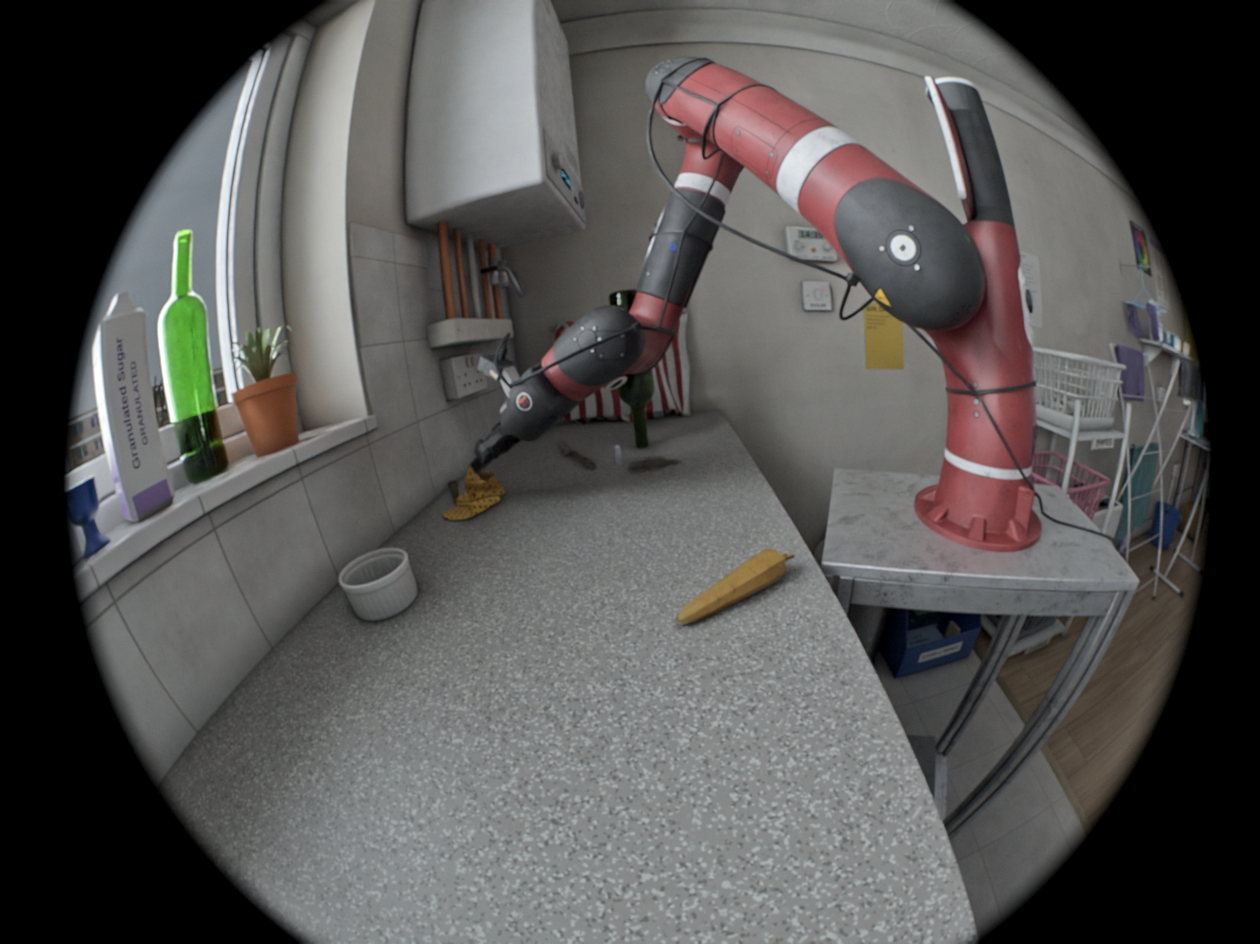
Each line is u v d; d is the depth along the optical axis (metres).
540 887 0.130
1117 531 0.908
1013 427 0.334
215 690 0.202
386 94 0.412
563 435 1.081
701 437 0.909
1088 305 0.869
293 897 0.074
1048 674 0.845
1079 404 0.660
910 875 0.099
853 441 1.200
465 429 0.853
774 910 0.107
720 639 0.314
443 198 0.563
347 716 0.235
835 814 0.152
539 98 0.495
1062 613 0.276
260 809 0.125
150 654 0.135
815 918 0.096
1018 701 0.820
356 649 0.316
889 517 0.482
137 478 0.163
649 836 0.161
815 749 0.199
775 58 0.754
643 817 0.174
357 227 0.450
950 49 0.487
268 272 0.418
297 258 0.443
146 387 0.167
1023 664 0.949
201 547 0.228
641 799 0.186
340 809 0.153
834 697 0.234
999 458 0.352
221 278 0.349
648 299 0.588
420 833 0.153
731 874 0.132
